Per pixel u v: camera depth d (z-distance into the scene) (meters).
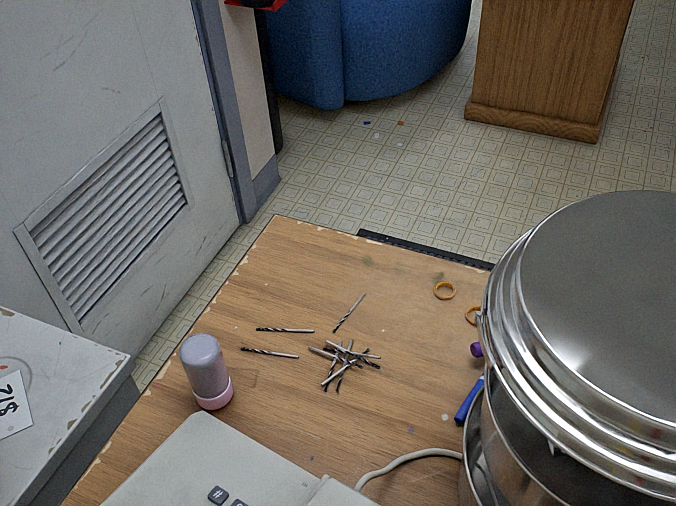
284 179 2.004
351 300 0.662
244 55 1.631
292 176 2.012
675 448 0.270
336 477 0.528
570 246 0.339
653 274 0.323
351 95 2.144
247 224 1.865
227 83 1.566
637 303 0.311
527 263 0.332
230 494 0.484
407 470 0.529
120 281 1.396
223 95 1.563
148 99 1.330
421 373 0.594
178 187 1.522
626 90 2.250
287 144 2.135
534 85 2.007
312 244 0.723
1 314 0.675
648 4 2.701
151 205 1.443
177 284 1.623
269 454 0.514
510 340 0.317
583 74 1.918
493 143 2.075
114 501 0.476
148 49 1.290
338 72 2.032
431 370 0.596
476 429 0.526
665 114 2.135
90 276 1.322
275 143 2.061
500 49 1.973
